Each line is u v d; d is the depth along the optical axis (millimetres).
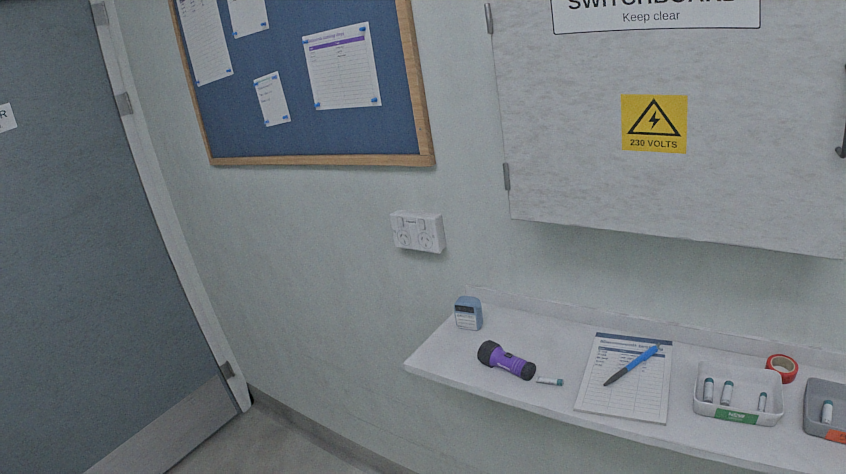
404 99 800
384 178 930
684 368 657
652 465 875
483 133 758
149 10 1162
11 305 1140
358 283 1141
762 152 439
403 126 830
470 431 1171
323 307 1290
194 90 1173
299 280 1299
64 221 1274
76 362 1344
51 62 1145
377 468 1620
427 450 1347
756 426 525
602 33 482
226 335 1884
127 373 1519
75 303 1332
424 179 874
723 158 468
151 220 1556
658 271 691
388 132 855
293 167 1082
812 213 432
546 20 510
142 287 1553
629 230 575
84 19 1203
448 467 1328
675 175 509
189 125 1291
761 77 406
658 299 712
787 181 435
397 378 1243
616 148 537
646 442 563
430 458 1362
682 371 652
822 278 542
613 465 939
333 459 1714
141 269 1542
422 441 1336
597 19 477
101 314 1419
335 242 1118
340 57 833
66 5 1139
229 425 1940
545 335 797
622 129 521
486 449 1172
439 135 809
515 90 576
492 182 793
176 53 1170
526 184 631
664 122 489
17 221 1137
